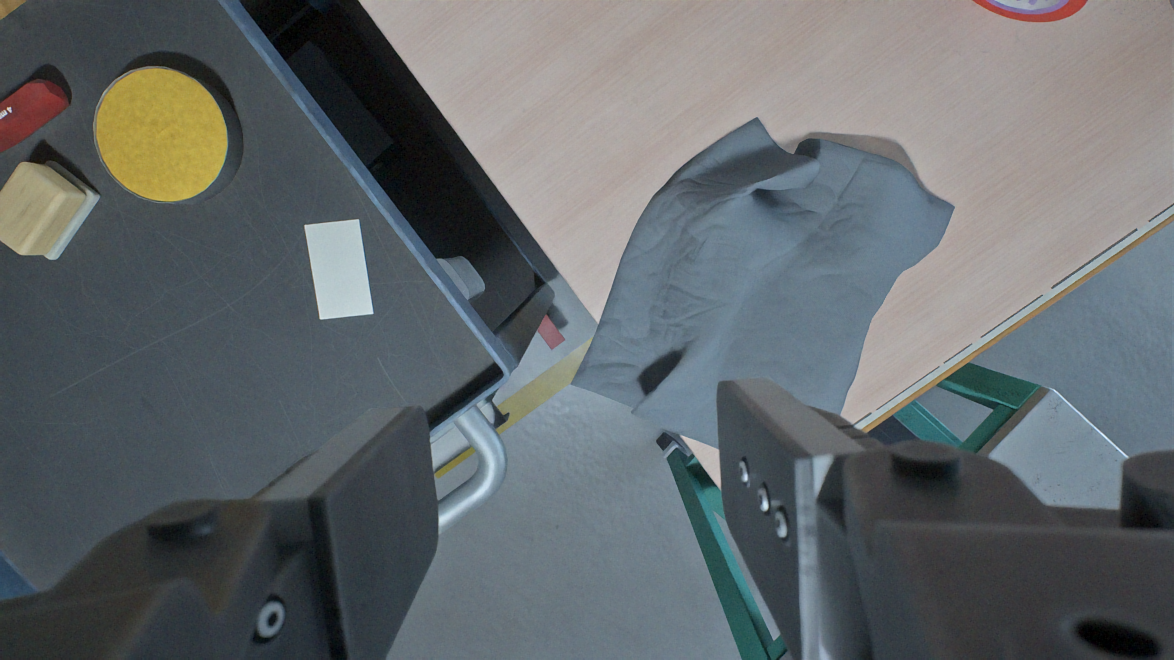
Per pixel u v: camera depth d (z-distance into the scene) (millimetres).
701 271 489
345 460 69
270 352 500
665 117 534
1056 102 537
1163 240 1315
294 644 55
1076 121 539
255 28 459
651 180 541
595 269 551
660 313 537
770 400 79
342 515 63
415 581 84
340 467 67
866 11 525
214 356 500
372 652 67
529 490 1371
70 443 508
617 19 523
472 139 535
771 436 67
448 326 499
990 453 573
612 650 1424
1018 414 578
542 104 531
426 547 90
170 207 484
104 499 514
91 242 486
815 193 536
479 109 531
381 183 1151
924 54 530
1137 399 1360
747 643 668
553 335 1223
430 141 1142
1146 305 1333
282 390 504
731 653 1429
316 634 59
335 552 60
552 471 1365
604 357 555
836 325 532
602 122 534
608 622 1415
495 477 490
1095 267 556
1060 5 475
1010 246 553
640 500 1377
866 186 516
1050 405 567
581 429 1354
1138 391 1358
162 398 504
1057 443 572
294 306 495
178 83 450
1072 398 1358
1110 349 1345
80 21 465
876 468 53
